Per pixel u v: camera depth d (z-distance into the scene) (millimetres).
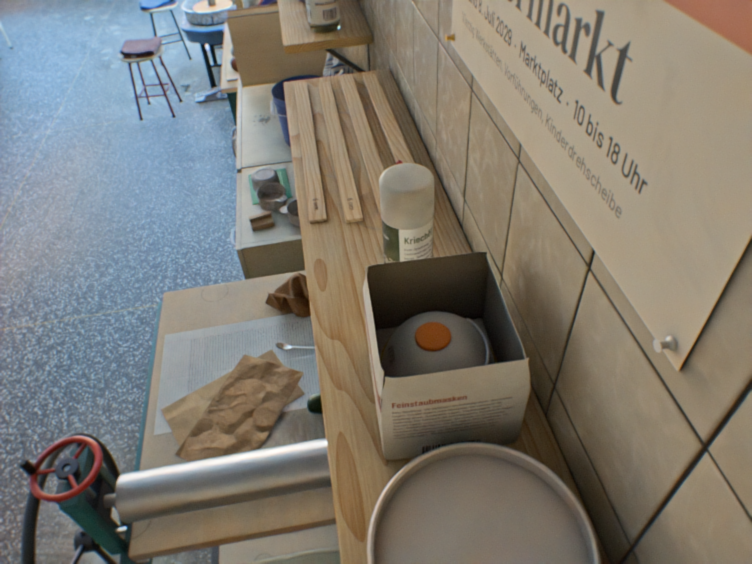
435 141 849
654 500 372
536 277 524
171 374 1344
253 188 1864
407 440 504
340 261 733
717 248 272
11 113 4413
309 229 784
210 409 1263
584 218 406
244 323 1449
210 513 1096
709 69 257
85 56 5167
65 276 2980
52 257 3099
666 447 348
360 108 1007
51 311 2797
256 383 1309
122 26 5684
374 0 1202
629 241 351
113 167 3737
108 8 6128
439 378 444
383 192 552
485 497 460
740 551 292
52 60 5150
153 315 2739
